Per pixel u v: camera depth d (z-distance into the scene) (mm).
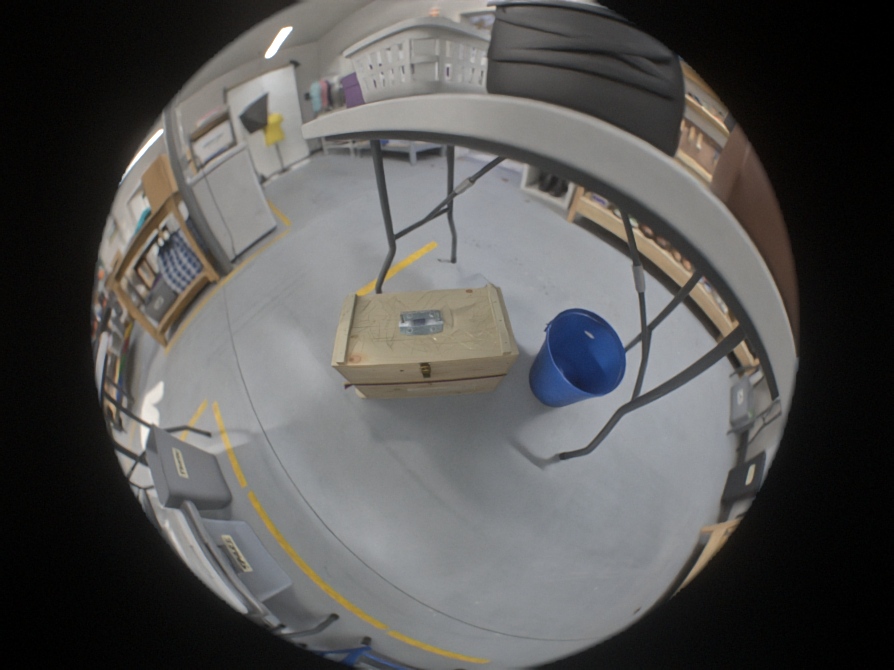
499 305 545
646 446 550
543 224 1324
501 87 133
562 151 113
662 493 404
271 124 1781
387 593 303
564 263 1101
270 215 1256
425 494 538
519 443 624
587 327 637
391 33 81
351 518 472
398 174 1848
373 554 402
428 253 1115
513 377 752
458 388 643
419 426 660
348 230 1271
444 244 1158
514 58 92
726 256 54
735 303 73
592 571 288
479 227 1261
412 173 1849
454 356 487
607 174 101
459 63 138
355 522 465
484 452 613
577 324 649
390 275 1026
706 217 57
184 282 835
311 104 2379
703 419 531
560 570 331
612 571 252
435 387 633
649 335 439
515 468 579
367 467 577
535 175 1634
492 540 443
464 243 1165
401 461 595
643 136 79
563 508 482
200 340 799
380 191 490
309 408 671
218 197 785
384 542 434
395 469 580
